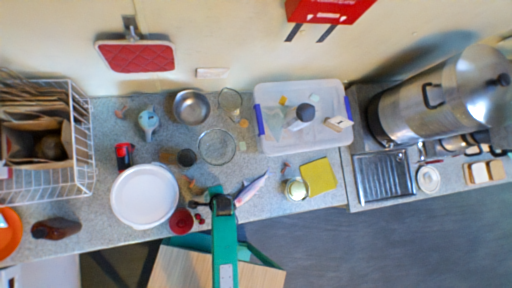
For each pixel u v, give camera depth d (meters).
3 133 0.901
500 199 2.817
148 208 0.878
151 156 1.077
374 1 0.605
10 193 0.932
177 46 0.776
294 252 2.116
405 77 1.367
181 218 0.880
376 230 2.350
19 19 0.581
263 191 1.186
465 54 0.849
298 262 2.114
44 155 0.894
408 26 0.847
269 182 1.199
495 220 2.756
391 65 1.169
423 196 1.427
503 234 2.761
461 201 2.665
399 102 1.052
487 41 1.053
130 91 1.057
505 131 1.097
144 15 0.624
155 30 0.686
